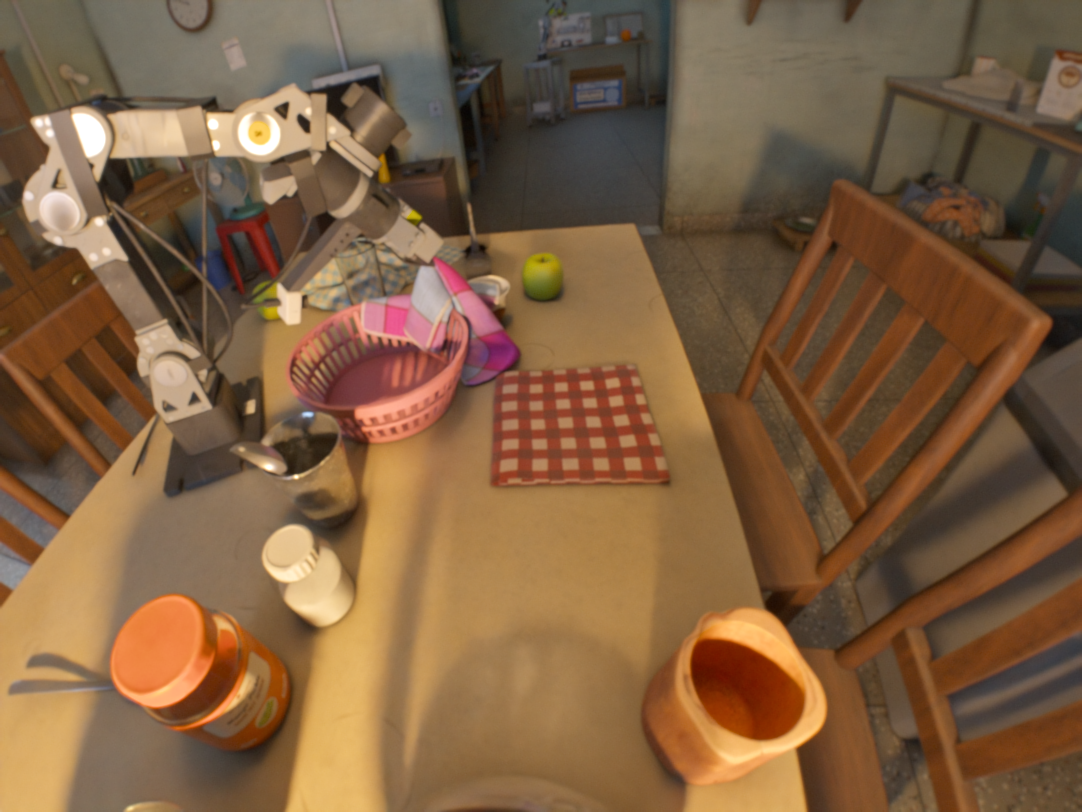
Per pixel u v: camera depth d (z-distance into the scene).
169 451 0.581
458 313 0.558
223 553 0.438
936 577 0.610
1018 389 0.481
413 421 0.532
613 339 0.584
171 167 2.766
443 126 2.188
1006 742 0.233
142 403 0.907
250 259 3.099
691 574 0.333
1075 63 0.796
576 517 0.397
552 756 0.260
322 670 0.333
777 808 0.204
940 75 1.525
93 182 0.358
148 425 0.637
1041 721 0.211
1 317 1.627
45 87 2.045
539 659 0.311
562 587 0.350
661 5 4.668
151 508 0.504
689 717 0.193
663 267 2.097
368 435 0.510
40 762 0.292
